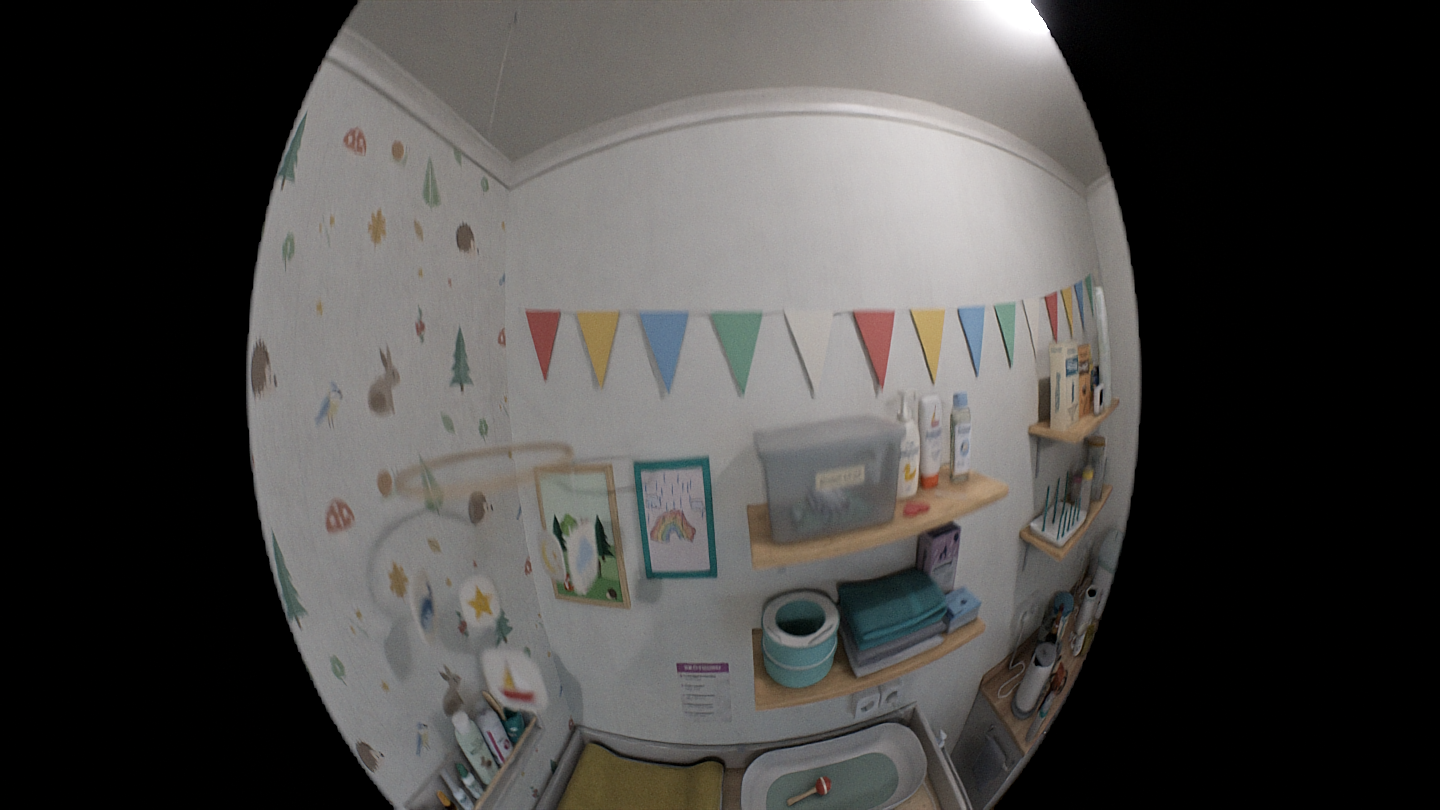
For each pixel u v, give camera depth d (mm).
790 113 645
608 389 717
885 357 620
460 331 586
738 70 563
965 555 592
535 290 744
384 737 152
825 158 641
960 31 298
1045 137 390
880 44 431
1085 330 478
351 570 234
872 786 435
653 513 695
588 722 751
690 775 622
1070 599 368
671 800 548
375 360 349
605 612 729
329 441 235
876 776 459
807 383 657
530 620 702
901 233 618
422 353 469
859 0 346
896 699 568
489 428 671
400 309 409
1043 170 500
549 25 375
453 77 376
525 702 219
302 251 161
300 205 133
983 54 312
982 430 587
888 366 630
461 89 414
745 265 672
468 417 599
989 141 543
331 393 247
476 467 608
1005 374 572
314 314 206
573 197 728
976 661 568
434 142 448
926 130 594
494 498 657
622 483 716
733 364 672
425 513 436
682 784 599
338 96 144
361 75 182
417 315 455
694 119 670
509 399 759
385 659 245
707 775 598
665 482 689
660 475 691
